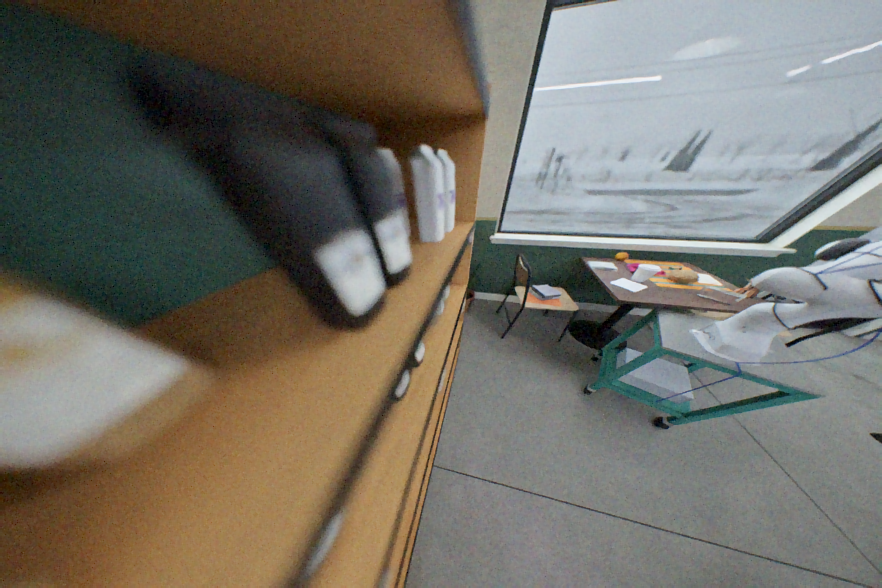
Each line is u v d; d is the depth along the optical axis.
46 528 0.101
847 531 0.745
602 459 0.942
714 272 1.433
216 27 0.183
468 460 0.948
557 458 0.948
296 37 0.199
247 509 0.105
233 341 0.212
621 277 1.178
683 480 0.874
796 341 1.067
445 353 0.581
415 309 0.255
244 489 0.112
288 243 0.135
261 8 0.164
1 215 0.161
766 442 0.988
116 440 0.119
